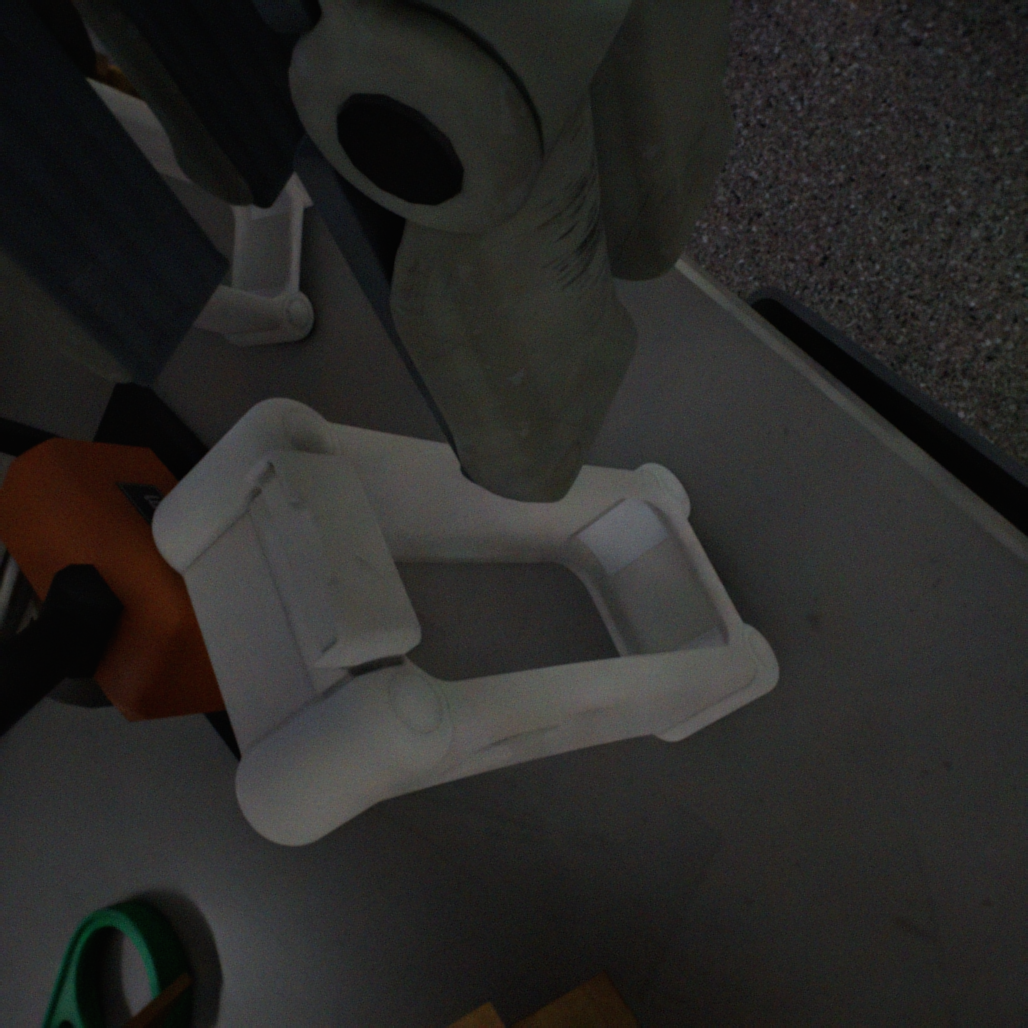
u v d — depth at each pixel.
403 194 0.063
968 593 0.203
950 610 0.205
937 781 0.205
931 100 1.183
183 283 0.125
